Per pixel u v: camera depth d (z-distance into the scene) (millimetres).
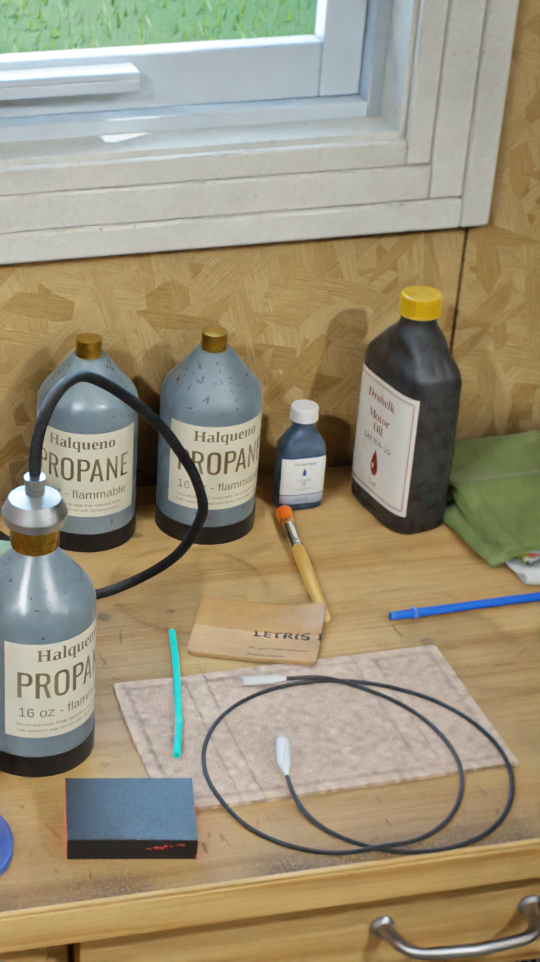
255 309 1786
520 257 1812
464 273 1810
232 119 1733
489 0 1650
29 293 1731
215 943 1432
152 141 1698
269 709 1524
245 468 1733
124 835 1361
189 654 1603
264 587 1696
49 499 1371
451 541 1764
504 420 1910
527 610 1659
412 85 1690
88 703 1450
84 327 1761
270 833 1394
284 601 1675
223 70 1725
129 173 1678
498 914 1476
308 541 1767
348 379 1848
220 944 1434
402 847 1379
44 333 1756
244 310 1784
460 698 1535
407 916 1457
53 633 1387
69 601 1389
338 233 1740
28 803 1428
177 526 1764
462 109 1704
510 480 1794
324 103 1747
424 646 1603
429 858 1371
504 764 1460
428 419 1705
